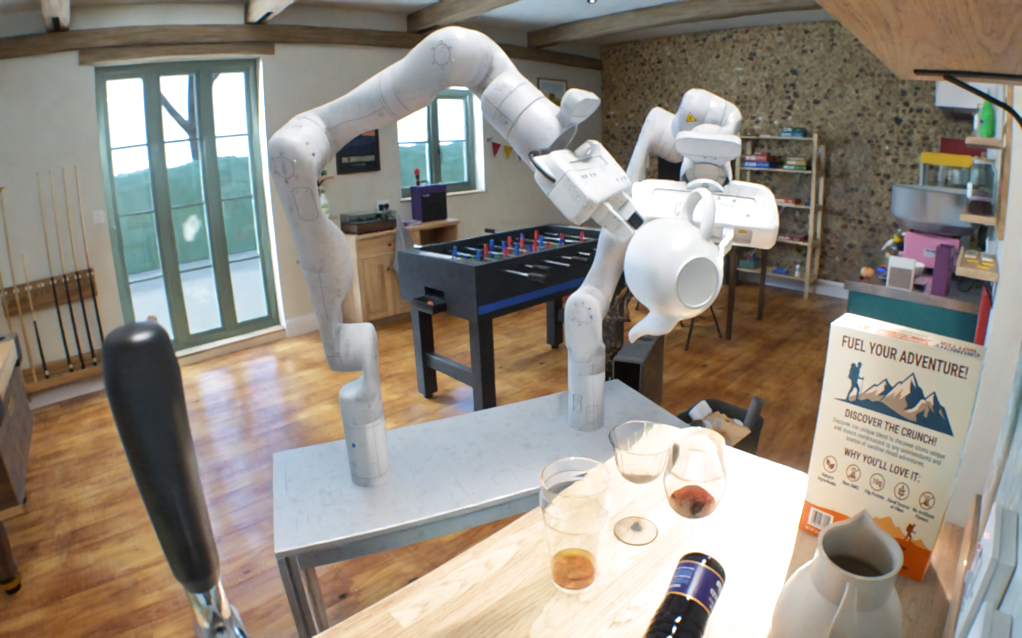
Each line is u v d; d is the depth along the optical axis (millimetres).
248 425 3115
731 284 4173
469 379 3071
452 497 1089
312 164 771
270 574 1916
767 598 613
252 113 4290
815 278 5466
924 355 557
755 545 711
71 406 3285
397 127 5173
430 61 631
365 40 4679
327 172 4750
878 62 4570
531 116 619
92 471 2510
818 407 3080
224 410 3307
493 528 2226
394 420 3190
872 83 4672
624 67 6837
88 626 1512
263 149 4362
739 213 668
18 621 1436
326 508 1047
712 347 4157
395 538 1010
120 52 3276
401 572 1967
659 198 709
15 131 2859
